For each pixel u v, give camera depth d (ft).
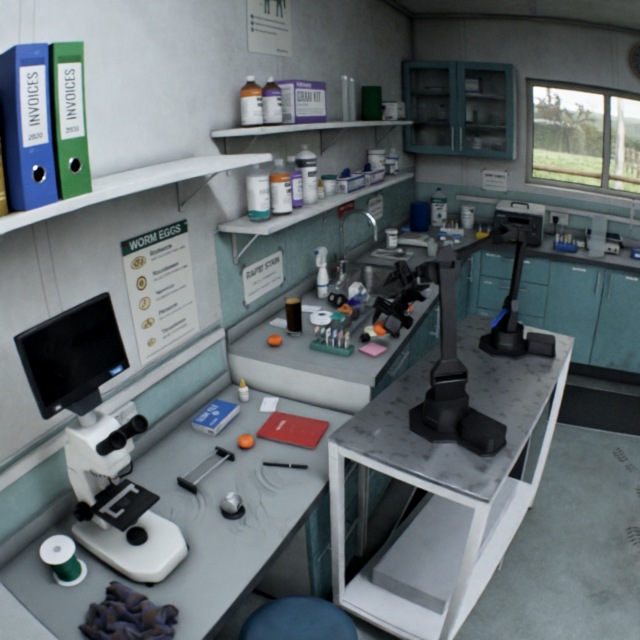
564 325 10.251
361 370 5.500
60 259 3.771
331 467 4.391
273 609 3.953
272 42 5.927
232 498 4.111
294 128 5.520
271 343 6.065
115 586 3.081
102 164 3.991
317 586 5.211
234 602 3.252
